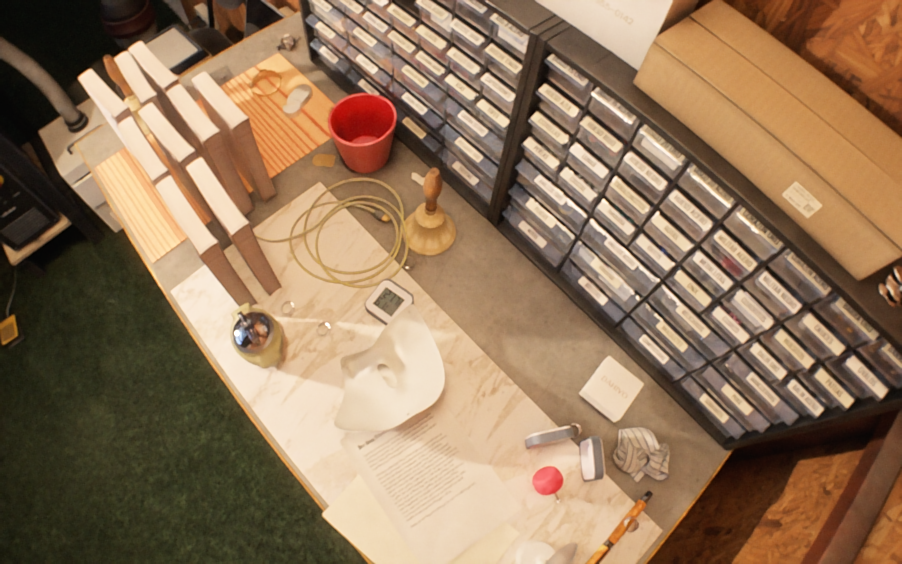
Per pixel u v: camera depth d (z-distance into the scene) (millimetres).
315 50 940
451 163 834
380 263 775
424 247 785
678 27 425
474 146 809
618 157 555
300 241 787
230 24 1769
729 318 537
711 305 554
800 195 389
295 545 1402
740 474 866
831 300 443
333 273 768
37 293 1672
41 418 1475
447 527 623
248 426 1543
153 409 1538
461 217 825
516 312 762
